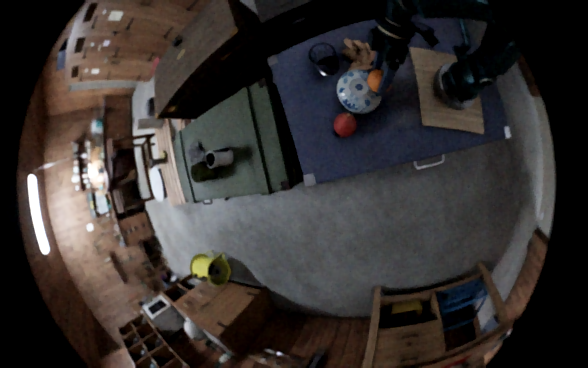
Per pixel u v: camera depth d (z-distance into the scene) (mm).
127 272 2508
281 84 568
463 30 111
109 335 1047
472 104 265
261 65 923
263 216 1526
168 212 2484
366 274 1205
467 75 172
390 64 207
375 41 190
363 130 488
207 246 2096
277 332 1409
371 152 492
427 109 361
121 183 2835
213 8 581
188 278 2199
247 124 771
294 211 1375
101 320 1129
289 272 1549
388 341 612
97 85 1580
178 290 1899
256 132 769
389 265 1103
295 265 1496
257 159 787
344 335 1157
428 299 824
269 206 1472
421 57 317
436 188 857
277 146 741
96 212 2148
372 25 366
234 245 1812
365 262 1192
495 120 224
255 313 1485
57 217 986
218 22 590
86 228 1780
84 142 1890
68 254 1064
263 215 1523
